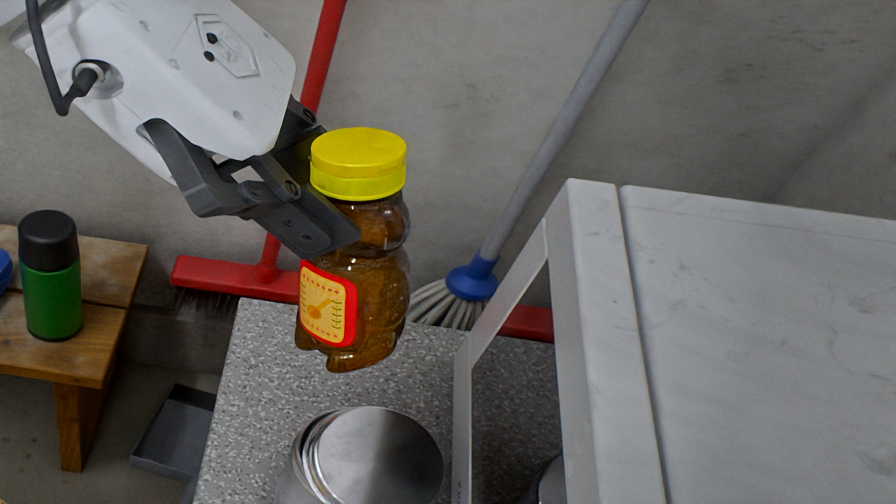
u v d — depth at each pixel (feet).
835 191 3.570
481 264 4.337
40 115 4.420
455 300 4.575
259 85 1.324
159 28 1.217
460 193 4.340
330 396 2.553
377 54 3.767
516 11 3.486
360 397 2.554
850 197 3.470
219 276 4.797
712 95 3.637
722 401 1.567
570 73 3.672
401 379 2.600
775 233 1.853
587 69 3.379
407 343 2.689
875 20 3.255
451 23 3.581
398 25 3.633
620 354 1.638
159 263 5.240
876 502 1.442
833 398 1.577
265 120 1.287
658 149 3.909
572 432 1.619
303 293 1.589
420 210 4.486
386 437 2.053
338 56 3.811
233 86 1.272
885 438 1.524
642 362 1.628
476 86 3.809
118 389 5.923
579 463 1.558
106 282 4.747
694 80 3.595
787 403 1.567
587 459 1.529
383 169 1.366
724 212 1.891
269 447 2.436
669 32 3.442
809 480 1.466
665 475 1.485
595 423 1.539
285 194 1.334
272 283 4.773
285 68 1.418
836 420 1.546
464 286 4.448
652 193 1.925
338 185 1.394
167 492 5.430
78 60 1.211
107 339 4.492
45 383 5.940
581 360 1.653
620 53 3.555
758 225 1.868
